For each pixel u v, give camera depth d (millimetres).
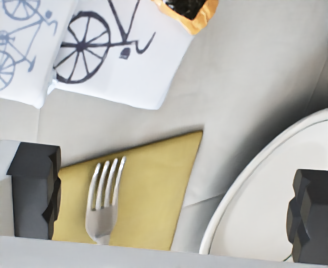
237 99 417
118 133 363
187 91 379
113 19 299
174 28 325
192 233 489
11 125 310
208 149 432
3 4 250
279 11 388
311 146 510
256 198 506
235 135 442
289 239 147
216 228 473
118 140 367
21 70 269
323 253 135
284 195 534
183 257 96
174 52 335
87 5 285
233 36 375
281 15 392
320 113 462
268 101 442
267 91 434
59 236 384
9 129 311
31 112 313
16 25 257
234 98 414
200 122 407
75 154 352
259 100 434
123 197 401
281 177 510
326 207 130
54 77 287
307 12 407
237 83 406
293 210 146
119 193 396
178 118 390
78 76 306
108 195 379
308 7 404
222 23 362
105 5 291
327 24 429
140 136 378
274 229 564
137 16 307
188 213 467
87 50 301
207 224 495
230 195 453
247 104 428
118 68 320
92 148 357
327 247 134
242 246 544
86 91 316
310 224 132
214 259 96
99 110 342
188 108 390
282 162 496
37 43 267
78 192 368
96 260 92
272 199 525
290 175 518
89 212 375
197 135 409
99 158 364
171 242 474
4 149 136
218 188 472
